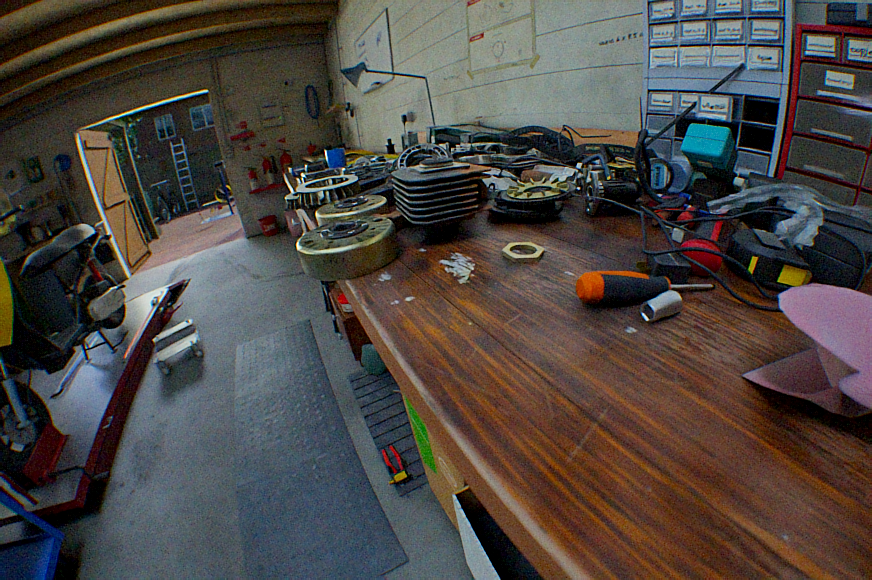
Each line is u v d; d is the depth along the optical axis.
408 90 1.742
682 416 0.118
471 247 0.327
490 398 0.148
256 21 2.044
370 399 1.201
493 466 0.114
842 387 0.067
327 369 1.379
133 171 3.805
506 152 0.607
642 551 0.071
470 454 0.120
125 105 2.096
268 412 1.128
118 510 0.591
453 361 0.174
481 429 0.131
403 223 0.404
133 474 0.745
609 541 0.078
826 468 0.066
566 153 0.609
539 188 0.431
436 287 0.255
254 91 2.928
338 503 0.793
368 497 0.817
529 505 0.096
